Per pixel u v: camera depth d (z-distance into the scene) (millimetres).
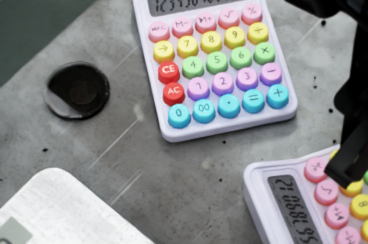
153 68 671
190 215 621
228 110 638
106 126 660
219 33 685
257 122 648
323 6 458
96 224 600
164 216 621
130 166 642
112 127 660
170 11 695
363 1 384
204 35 673
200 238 611
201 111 639
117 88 677
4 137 658
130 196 630
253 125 650
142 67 686
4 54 1766
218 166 640
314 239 591
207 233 613
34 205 609
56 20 1805
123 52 694
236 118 645
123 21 710
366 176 609
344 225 596
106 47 697
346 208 595
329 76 676
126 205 626
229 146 648
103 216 603
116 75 683
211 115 639
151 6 694
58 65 690
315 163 614
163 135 646
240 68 664
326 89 670
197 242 610
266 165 608
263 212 586
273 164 612
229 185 631
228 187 631
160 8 695
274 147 646
